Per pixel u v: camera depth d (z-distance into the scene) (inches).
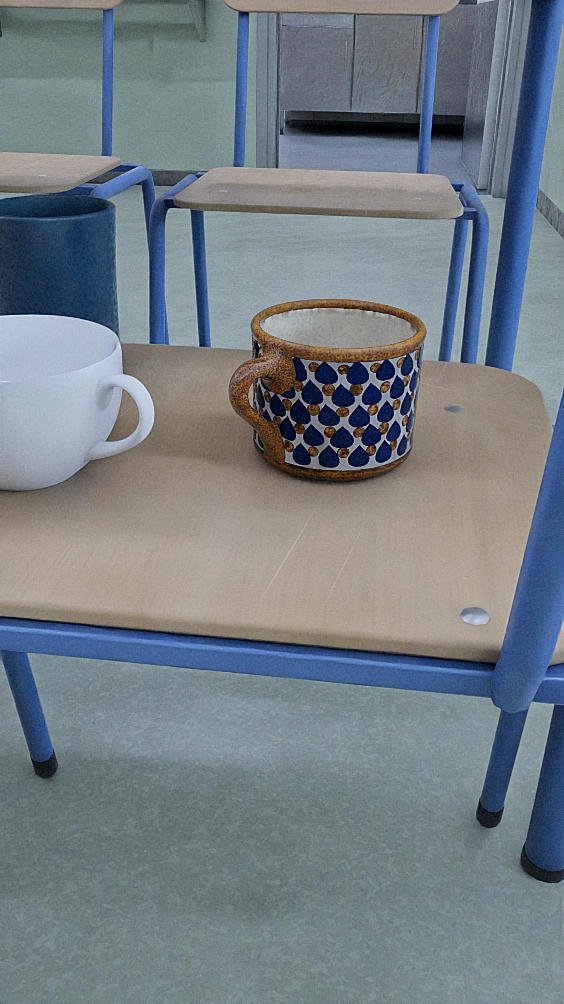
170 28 148.22
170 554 15.45
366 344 19.48
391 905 30.41
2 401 15.47
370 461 17.59
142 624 14.02
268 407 17.63
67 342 18.86
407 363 17.06
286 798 34.50
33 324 18.84
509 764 30.70
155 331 49.16
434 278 105.43
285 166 184.11
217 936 29.25
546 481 10.40
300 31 222.07
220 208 45.04
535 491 17.80
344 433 17.16
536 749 37.10
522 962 28.65
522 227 46.99
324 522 16.54
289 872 31.51
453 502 17.33
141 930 29.39
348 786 35.10
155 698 39.43
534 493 17.73
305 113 254.21
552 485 10.28
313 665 13.74
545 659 12.20
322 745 37.06
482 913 30.20
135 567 15.06
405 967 28.42
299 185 50.38
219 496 17.36
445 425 20.64
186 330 86.03
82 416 16.34
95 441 17.07
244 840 32.70
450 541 16.02
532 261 113.99
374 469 17.72
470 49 220.40
